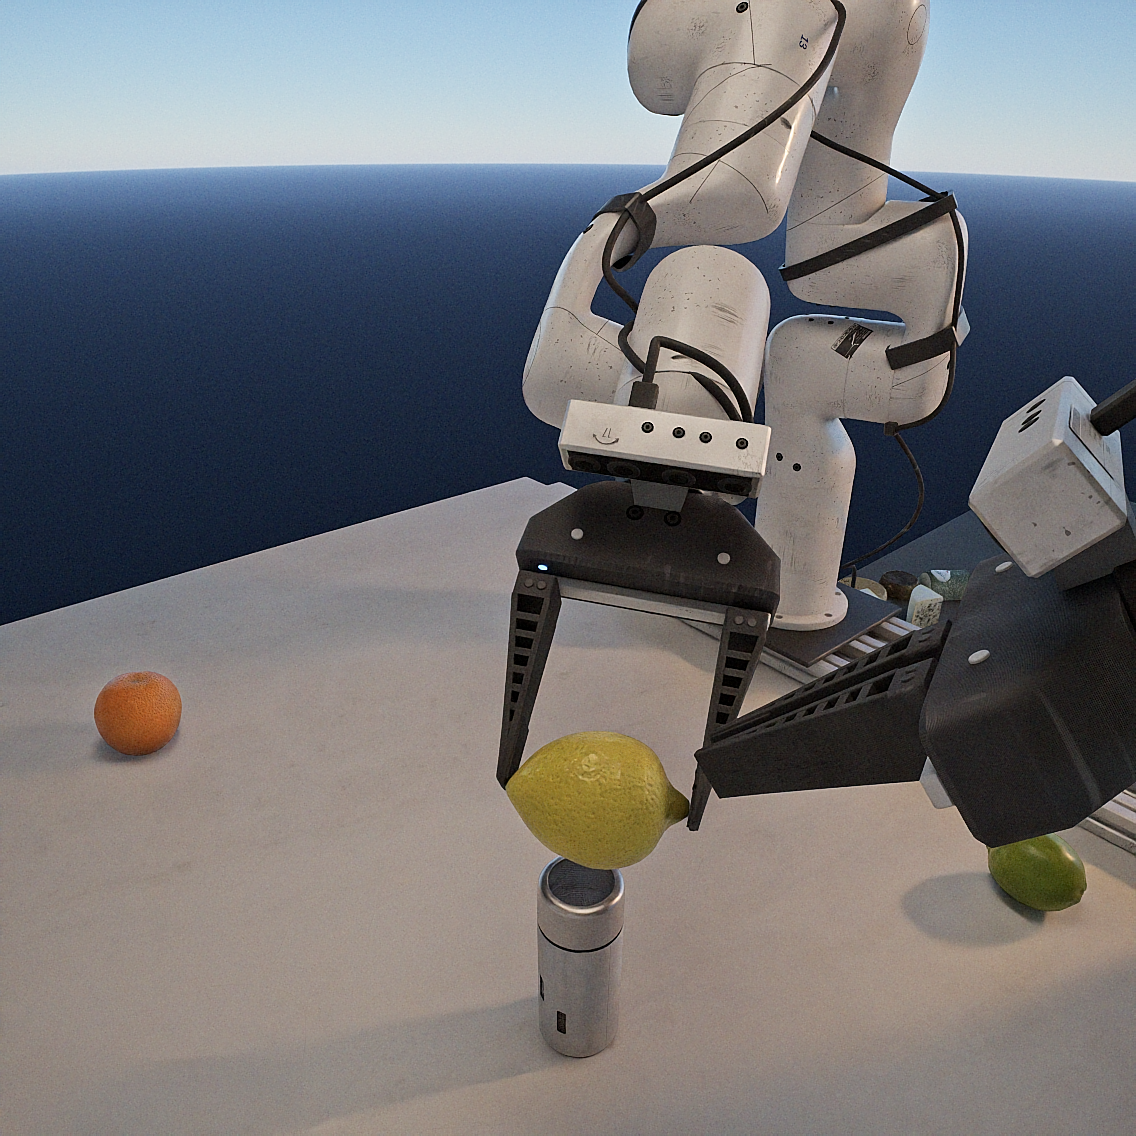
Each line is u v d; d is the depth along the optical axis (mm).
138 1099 473
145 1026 516
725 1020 526
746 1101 479
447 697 844
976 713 199
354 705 830
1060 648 200
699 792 346
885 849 659
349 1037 514
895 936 584
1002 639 222
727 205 520
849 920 597
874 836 672
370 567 1106
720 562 384
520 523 1239
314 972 556
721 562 384
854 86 636
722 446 361
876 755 258
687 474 366
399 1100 478
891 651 285
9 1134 451
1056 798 195
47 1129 454
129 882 622
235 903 607
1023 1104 473
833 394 791
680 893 620
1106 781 197
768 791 295
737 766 299
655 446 365
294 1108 472
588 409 374
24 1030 509
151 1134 455
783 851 658
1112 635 199
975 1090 481
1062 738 196
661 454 364
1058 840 590
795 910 605
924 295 707
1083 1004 531
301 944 576
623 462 370
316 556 1135
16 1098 470
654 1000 539
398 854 653
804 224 730
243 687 856
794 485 842
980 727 198
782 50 515
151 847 655
